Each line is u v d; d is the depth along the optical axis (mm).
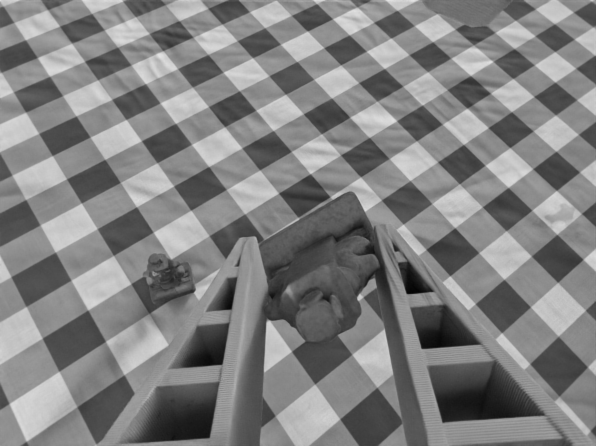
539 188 414
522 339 351
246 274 94
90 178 387
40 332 329
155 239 367
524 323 356
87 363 322
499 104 455
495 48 490
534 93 465
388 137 428
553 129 445
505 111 452
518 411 68
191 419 80
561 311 363
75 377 317
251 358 85
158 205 380
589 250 389
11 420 303
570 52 495
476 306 360
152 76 441
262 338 100
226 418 67
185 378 74
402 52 478
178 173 395
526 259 381
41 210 371
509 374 67
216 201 386
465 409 79
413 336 75
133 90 432
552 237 392
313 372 329
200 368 75
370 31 489
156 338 333
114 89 431
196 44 463
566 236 393
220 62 455
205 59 455
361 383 328
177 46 460
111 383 317
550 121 450
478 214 397
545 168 424
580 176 423
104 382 317
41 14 467
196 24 476
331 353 336
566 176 421
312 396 322
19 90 423
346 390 325
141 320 338
